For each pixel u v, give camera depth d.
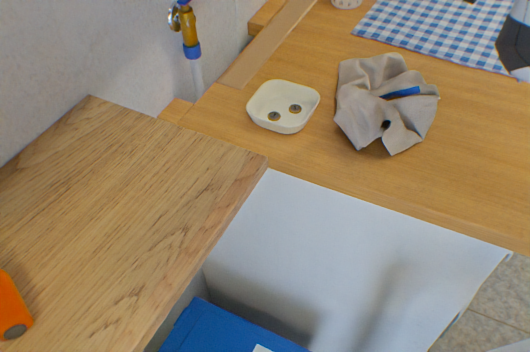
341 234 0.760
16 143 0.523
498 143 0.685
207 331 0.976
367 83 0.707
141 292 0.410
